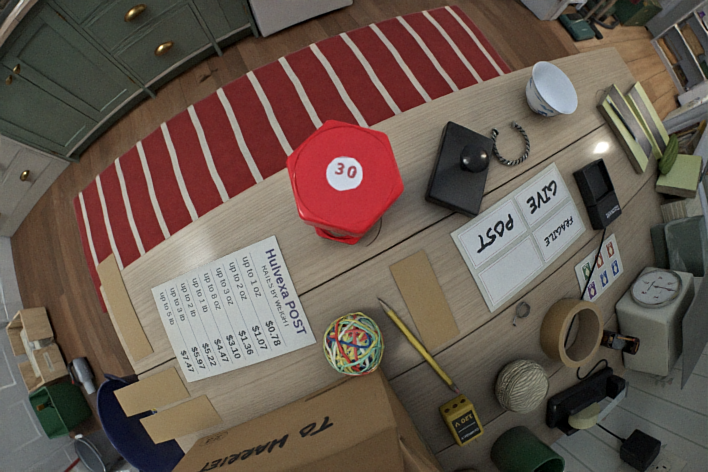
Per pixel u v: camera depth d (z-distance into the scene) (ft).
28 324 2.811
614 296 1.161
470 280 1.154
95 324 3.504
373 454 0.495
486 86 1.213
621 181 1.204
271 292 1.132
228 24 3.252
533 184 1.176
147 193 3.635
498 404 1.120
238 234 1.151
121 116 3.723
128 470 2.811
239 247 1.147
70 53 1.918
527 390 0.924
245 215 1.156
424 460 0.473
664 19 3.339
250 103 3.735
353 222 0.624
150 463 2.614
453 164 1.108
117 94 3.137
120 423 2.754
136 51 2.689
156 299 1.120
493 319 1.146
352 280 1.147
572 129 1.213
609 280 1.157
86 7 1.551
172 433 1.080
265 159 3.687
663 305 0.826
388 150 0.632
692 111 1.885
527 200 1.170
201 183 3.655
